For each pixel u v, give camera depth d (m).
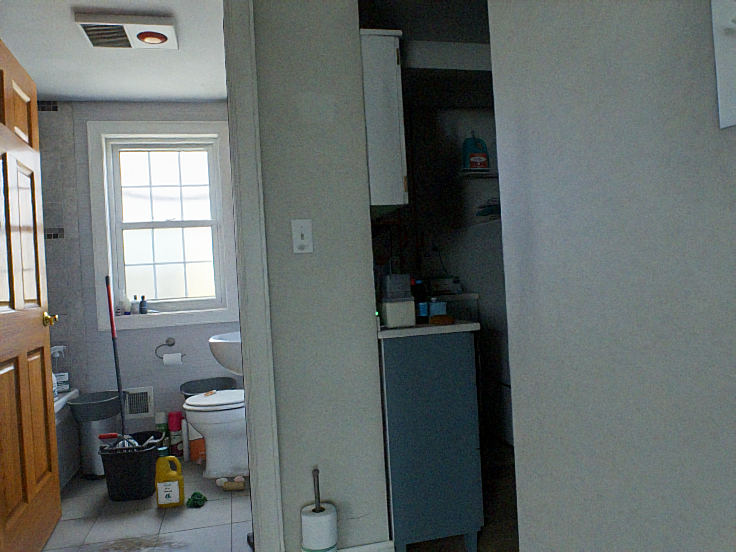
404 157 1.979
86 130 3.406
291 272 1.864
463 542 2.143
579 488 0.597
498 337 3.325
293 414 1.860
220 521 2.462
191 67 2.993
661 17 0.447
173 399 3.510
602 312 0.544
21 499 2.060
